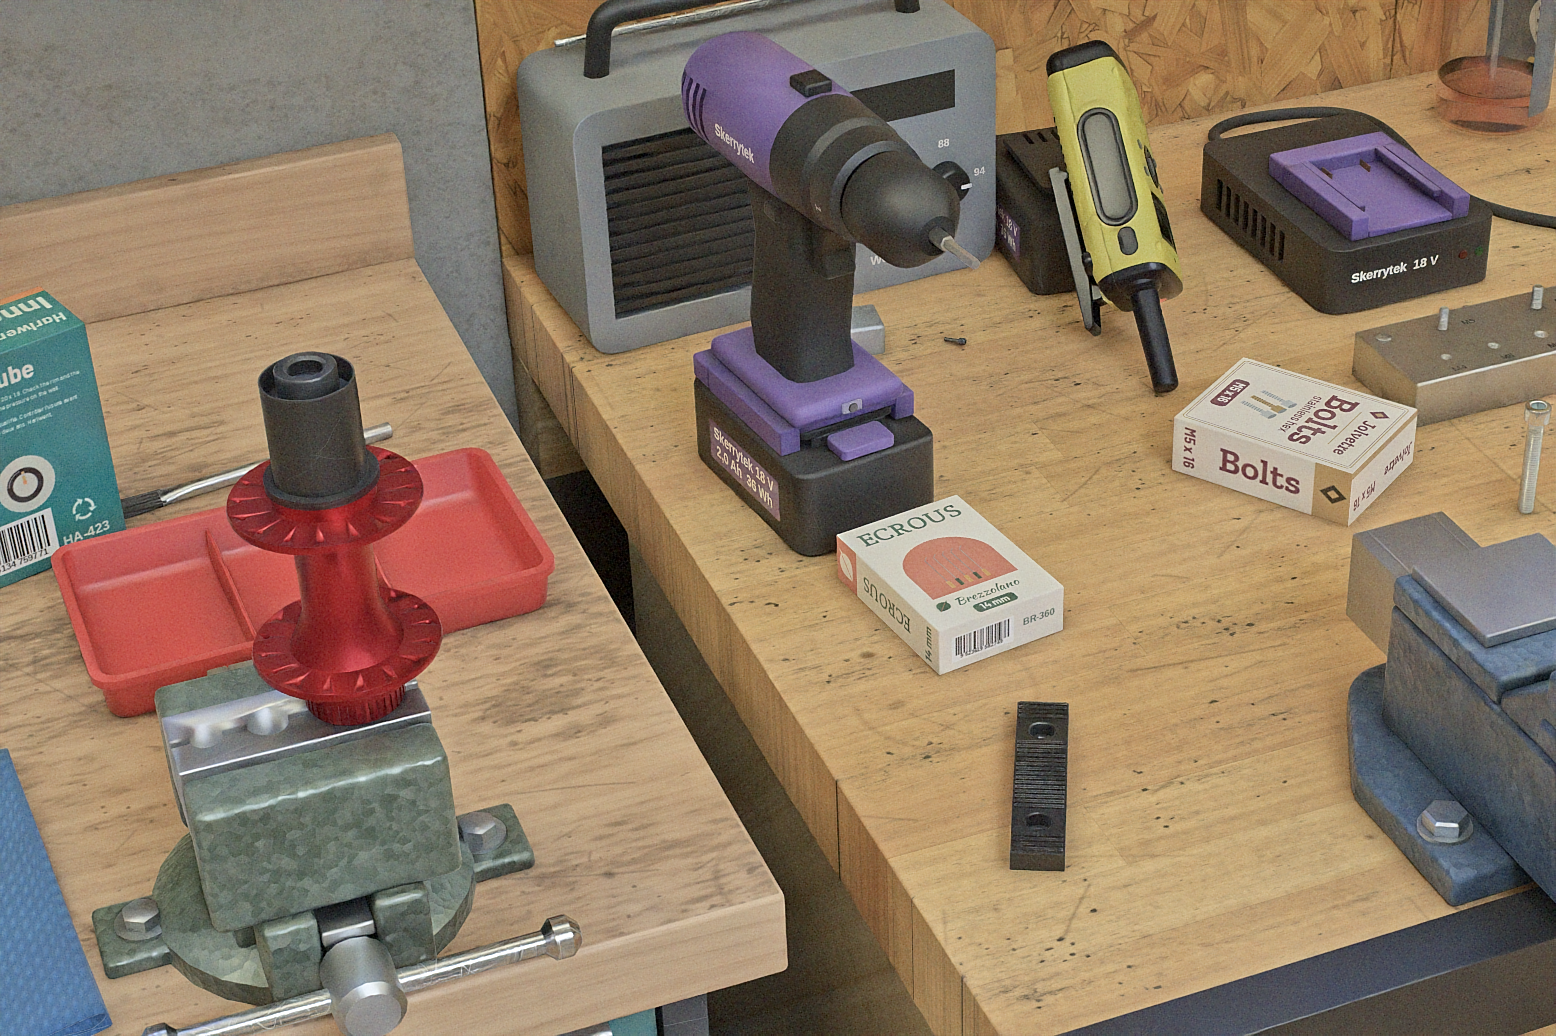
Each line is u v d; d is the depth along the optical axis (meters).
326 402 0.879
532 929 1.025
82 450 1.232
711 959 1.040
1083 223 1.392
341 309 1.450
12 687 1.170
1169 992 1.011
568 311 1.455
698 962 1.038
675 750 1.115
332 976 0.942
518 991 1.013
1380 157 1.497
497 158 1.504
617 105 1.367
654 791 1.093
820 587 1.246
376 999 0.933
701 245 1.427
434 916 1.015
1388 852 1.074
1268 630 1.204
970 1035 1.030
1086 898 1.058
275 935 0.941
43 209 1.408
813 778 1.159
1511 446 1.325
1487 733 1.038
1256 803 1.103
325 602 0.922
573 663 1.169
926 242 1.131
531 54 1.429
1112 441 1.344
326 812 0.929
